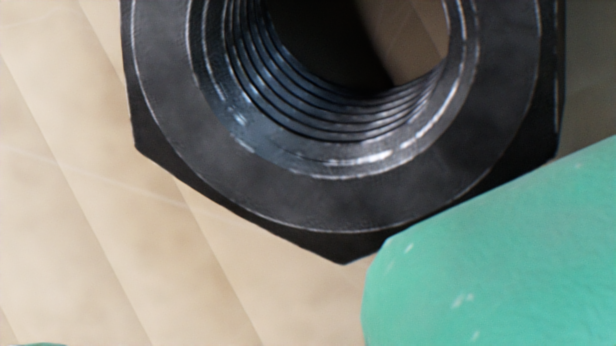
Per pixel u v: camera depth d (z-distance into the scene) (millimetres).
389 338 60
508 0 111
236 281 145
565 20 127
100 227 148
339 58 136
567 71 130
